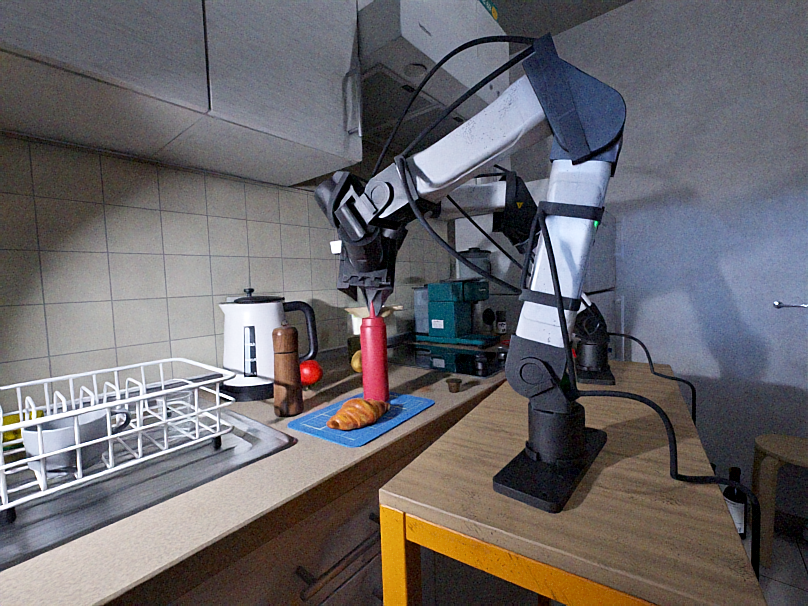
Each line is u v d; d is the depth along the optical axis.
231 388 0.784
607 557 0.280
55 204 0.686
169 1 0.552
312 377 0.821
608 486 0.374
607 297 1.664
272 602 0.424
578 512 0.335
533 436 0.417
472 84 1.019
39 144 0.669
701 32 1.632
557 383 0.389
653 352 1.829
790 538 1.539
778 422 1.561
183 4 0.566
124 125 0.639
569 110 0.353
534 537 0.305
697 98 1.656
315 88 0.761
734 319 1.628
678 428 0.507
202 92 0.589
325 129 0.782
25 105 0.560
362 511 0.536
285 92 0.706
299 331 1.108
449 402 0.723
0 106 0.560
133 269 0.782
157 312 0.817
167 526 0.375
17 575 0.316
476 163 0.433
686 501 0.345
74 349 0.709
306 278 1.125
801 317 1.497
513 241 0.813
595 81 0.344
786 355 1.532
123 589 0.299
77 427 0.425
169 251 0.834
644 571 0.266
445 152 0.443
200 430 0.580
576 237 0.381
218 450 0.548
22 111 0.578
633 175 1.832
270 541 0.421
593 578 0.277
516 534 0.309
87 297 0.724
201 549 0.344
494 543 0.318
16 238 0.648
